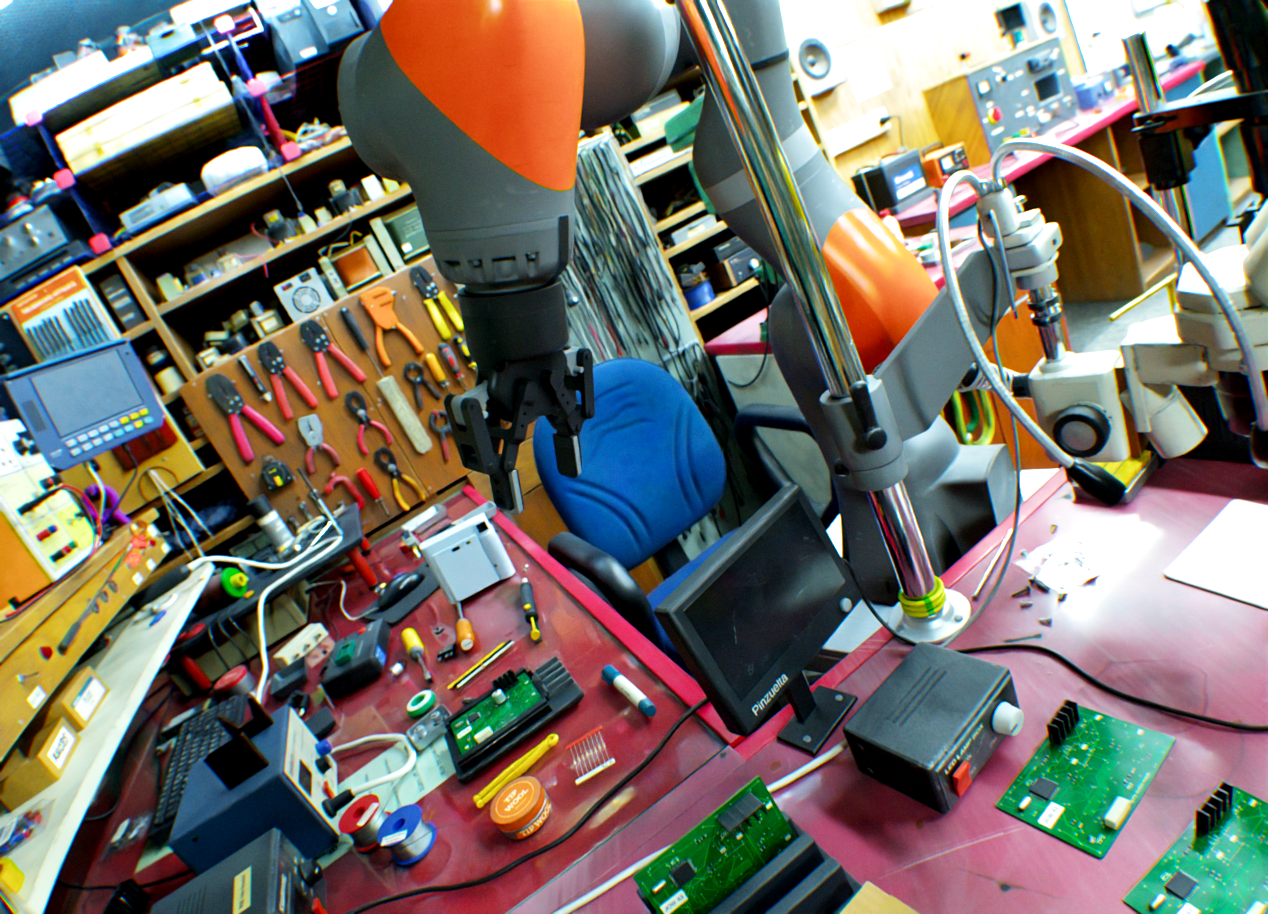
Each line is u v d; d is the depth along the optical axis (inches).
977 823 17.54
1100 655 20.27
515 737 29.97
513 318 17.74
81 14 59.29
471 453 19.23
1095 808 16.13
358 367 70.48
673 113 83.15
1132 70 25.65
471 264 16.87
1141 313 107.46
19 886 17.95
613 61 20.04
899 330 28.61
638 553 64.58
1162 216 13.63
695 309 88.03
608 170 77.08
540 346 18.29
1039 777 17.65
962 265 21.07
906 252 28.94
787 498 22.52
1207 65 128.35
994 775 18.57
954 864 16.83
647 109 82.71
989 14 117.67
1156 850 14.41
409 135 15.30
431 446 74.58
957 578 26.81
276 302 71.48
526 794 25.51
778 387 75.23
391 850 26.31
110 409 47.20
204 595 56.43
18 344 57.18
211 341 67.77
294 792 27.88
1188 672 18.07
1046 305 20.92
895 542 23.95
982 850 16.79
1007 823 17.10
